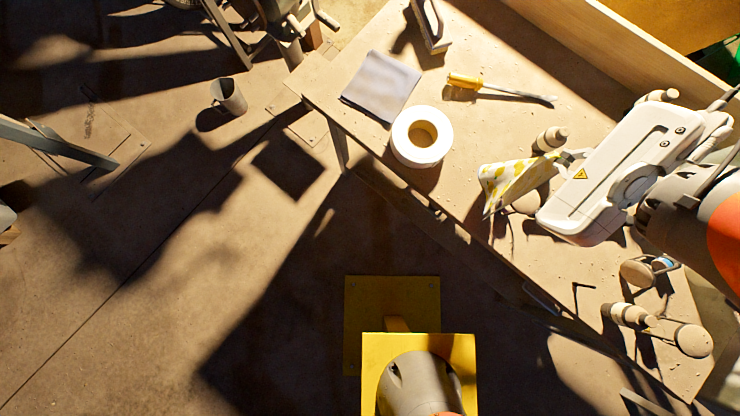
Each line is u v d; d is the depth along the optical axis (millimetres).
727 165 260
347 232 1635
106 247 1628
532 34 821
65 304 1581
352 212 1652
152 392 1510
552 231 390
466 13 832
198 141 1722
